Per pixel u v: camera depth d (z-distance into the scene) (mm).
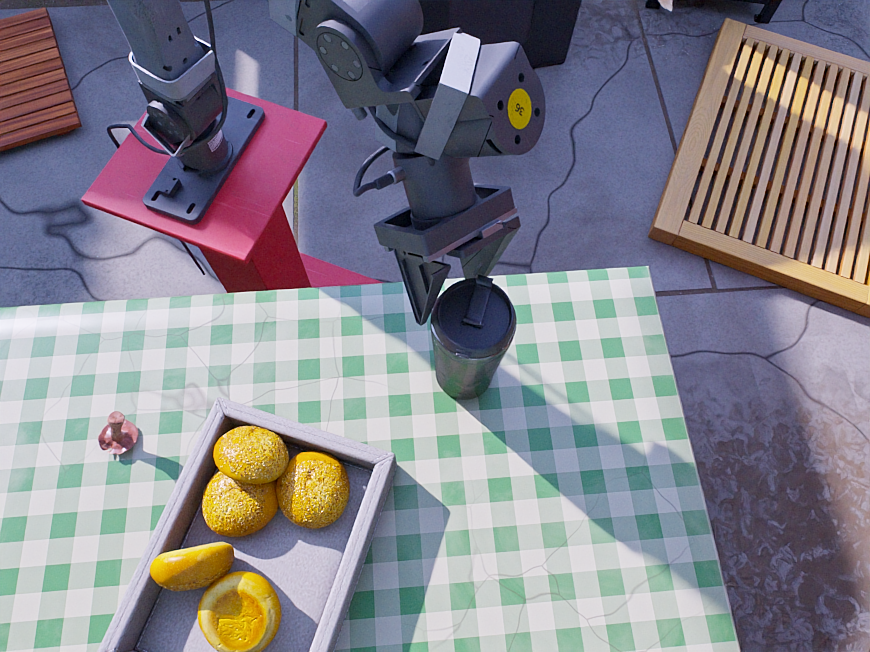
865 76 1832
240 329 739
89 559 639
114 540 646
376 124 495
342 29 409
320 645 568
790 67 1840
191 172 791
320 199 1694
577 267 1631
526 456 688
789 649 1298
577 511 667
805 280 1568
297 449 672
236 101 836
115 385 709
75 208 1668
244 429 634
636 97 1853
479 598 632
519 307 757
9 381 709
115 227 1648
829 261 1590
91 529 650
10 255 1610
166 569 554
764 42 1873
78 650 607
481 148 440
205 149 756
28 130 1713
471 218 514
